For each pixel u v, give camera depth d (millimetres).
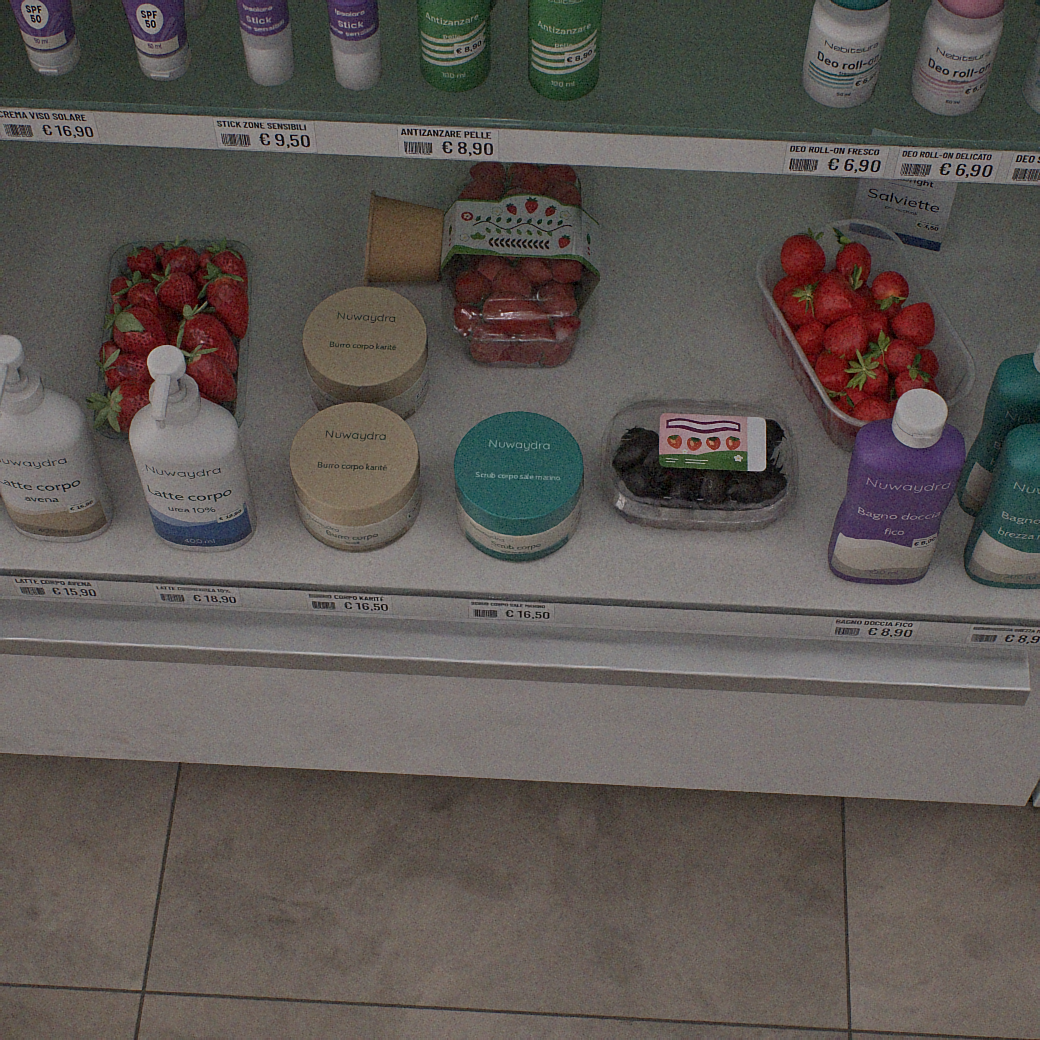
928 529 1377
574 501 1416
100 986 1709
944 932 1738
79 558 1447
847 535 1393
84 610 1476
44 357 1542
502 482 1409
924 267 1593
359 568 1443
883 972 1719
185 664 1555
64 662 1563
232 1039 1685
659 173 1644
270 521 1464
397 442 1427
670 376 1535
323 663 1467
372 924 1740
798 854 1776
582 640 1465
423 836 1783
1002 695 1452
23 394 1319
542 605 1434
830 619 1428
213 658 1470
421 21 1192
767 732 1600
